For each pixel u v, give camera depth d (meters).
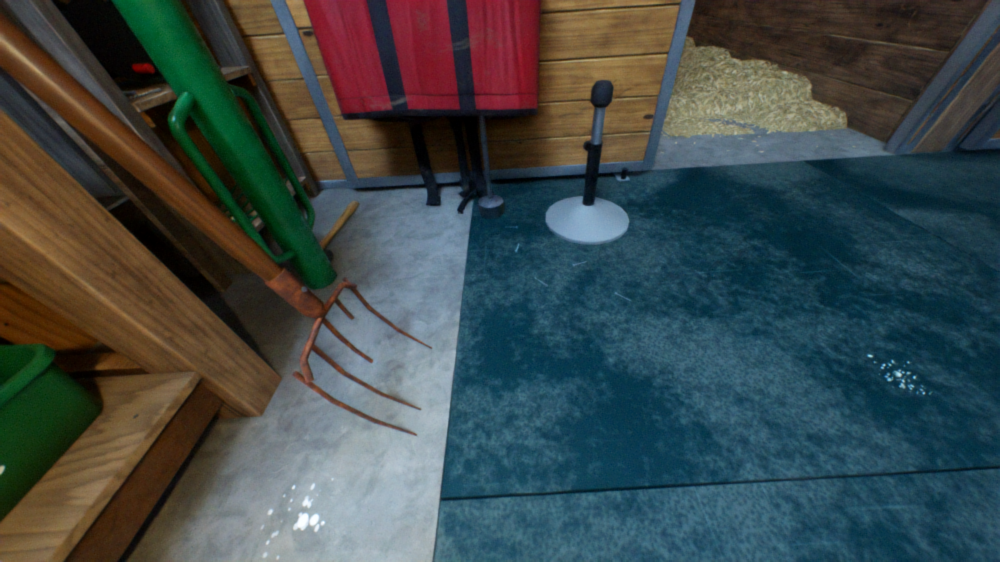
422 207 1.288
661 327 0.793
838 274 0.899
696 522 0.508
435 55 0.876
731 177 1.351
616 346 0.758
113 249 0.438
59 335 0.774
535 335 0.793
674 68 1.122
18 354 0.438
